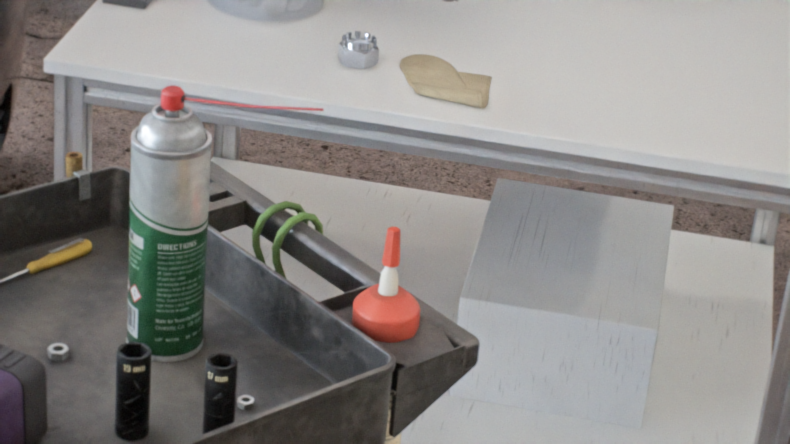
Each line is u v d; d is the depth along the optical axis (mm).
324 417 1557
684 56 2576
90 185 1845
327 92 2376
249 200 1849
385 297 1638
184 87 2375
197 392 1637
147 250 1626
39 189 1807
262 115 2394
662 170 2321
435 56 2500
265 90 2365
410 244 3149
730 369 2890
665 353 2915
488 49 2540
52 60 2392
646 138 2337
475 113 2358
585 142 2313
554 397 2729
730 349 2942
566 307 2684
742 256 3211
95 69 2386
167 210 1604
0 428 1487
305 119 2376
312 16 2588
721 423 2758
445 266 3094
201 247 1642
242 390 1646
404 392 1618
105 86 2405
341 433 1580
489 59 2510
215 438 1479
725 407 2796
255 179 3306
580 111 2390
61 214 1836
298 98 2355
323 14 2598
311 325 1674
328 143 3985
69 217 1844
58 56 2402
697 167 2300
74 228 1853
